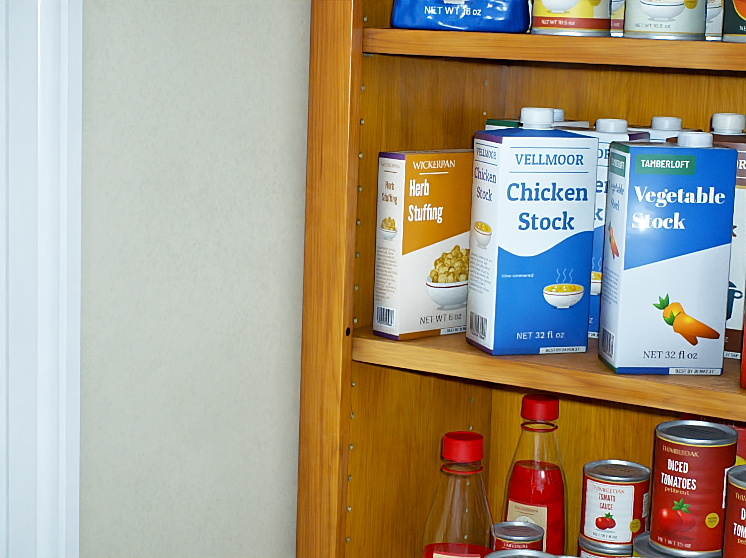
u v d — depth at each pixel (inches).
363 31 58.89
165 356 53.89
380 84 62.16
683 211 55.11
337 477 60.69
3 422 46.70
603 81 68.89
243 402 58.03
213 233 55.41
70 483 48.70
